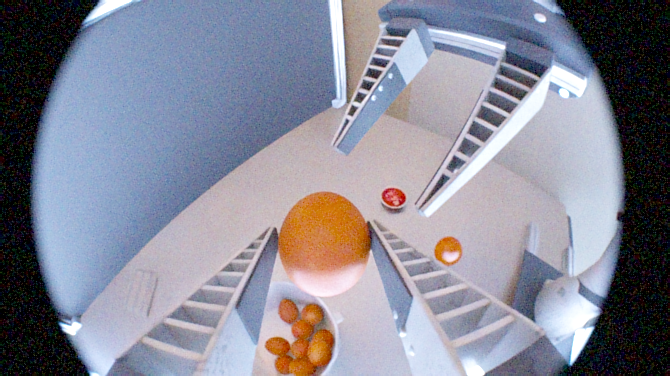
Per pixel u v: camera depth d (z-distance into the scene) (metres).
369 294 0.451
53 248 0.238
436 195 0.070
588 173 0.383
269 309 0.410
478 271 0.441
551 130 0.466
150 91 0.402
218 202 0.684
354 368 0.337
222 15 0.436
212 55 0.497
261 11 0.520
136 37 0.282
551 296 0.256
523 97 0.053
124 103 0.351
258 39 0.583
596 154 0.325
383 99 0.104
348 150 0.111
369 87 0.110
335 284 0.077
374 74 0.107
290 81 0.797
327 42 0.821
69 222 0.289
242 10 0.471
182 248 0.562
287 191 0.691
